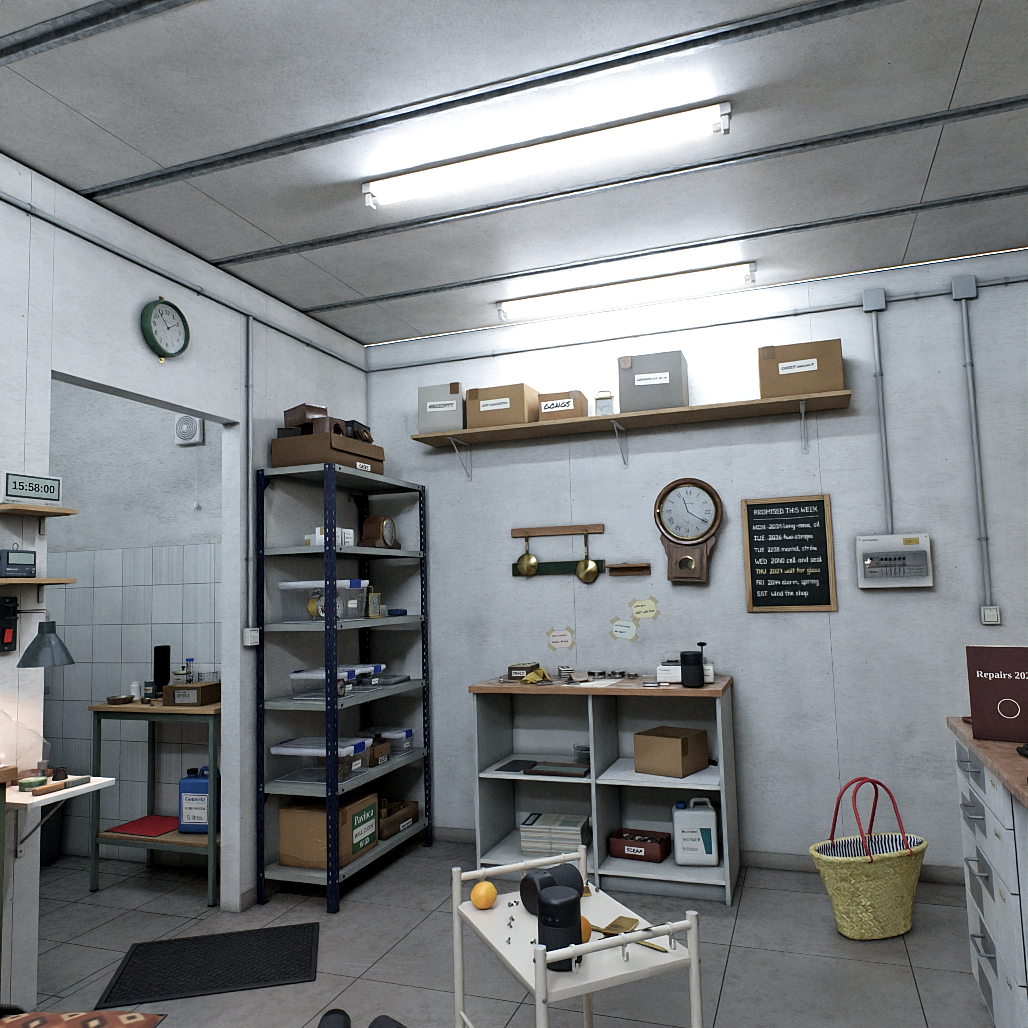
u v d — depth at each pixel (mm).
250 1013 2551
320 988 2699
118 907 3467
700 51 2166
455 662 4313
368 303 3973
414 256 3439
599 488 4115
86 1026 1536
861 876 2923
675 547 3868
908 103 2436
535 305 3972
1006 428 3513
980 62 2251
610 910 2038
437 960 2879
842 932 2977
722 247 3440
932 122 2541
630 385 3813
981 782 2168
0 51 2108
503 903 2104
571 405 3939
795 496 3773
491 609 4265
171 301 3204
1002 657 2190
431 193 2744
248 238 3218
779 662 3758
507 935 1909
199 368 3333
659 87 2321
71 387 4460
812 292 3832
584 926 1830
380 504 4540
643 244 3387
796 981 2650
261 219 3059
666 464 4007
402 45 2110
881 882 2939
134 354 3008
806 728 3697
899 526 3628
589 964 1749
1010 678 2176
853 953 2836
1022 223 3294
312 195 2887
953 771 3483
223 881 3407
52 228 2704
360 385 4562
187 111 2368
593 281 3779
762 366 3605
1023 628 3435
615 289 3814
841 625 3679
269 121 2430
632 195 2959
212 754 3494
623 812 3934
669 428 4016
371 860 3629
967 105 2455
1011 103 2466
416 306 4040
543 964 1627
